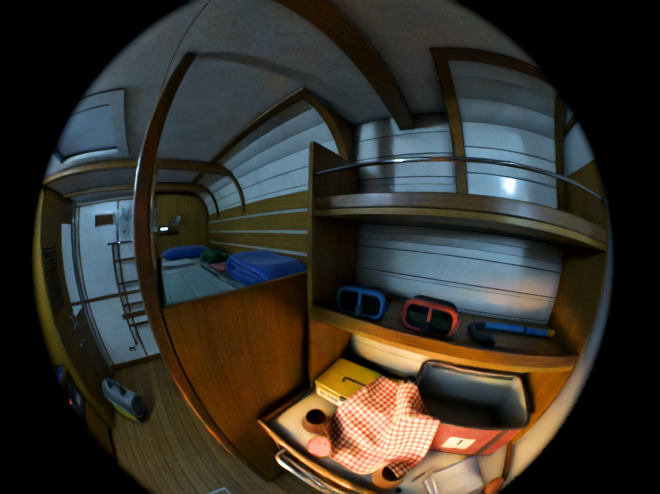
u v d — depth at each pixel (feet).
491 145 1.044
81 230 1.874
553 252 0.790
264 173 3.250
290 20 0.405
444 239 1.738
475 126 1.034
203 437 2.337
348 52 0.691
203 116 1.519
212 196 5.162
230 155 2.997
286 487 1.512
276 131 2.240
